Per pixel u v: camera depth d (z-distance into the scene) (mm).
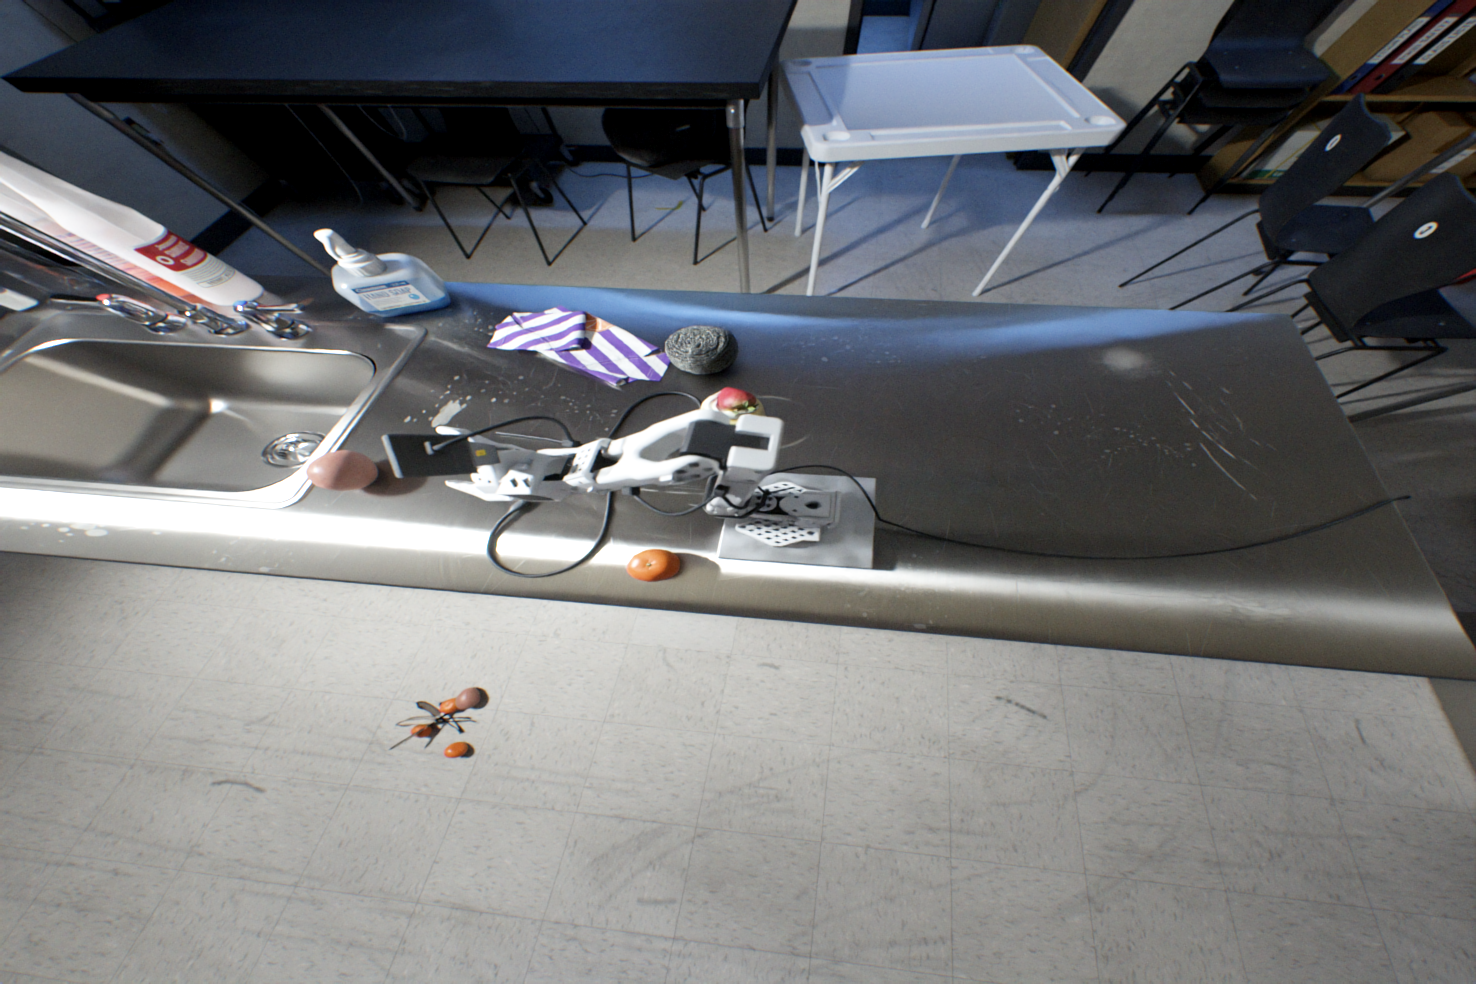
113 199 1821
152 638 1278
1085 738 1099
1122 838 1005
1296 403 525
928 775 1071
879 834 1020
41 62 1178
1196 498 469
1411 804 1020
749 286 1770
